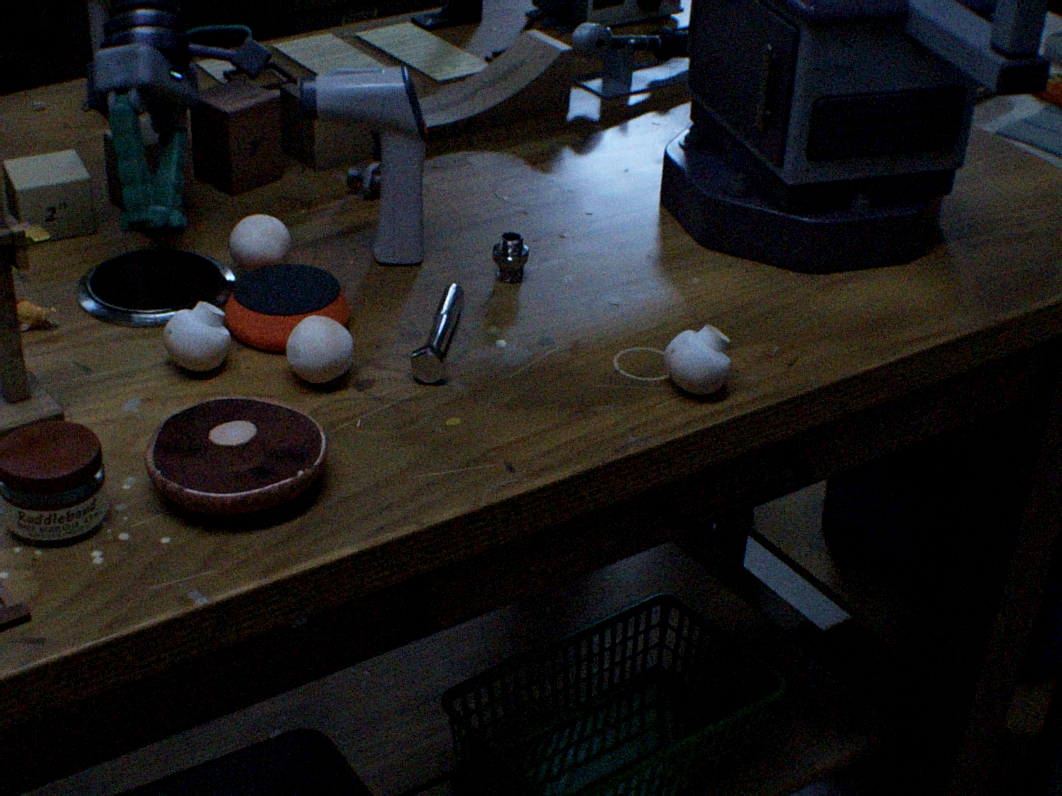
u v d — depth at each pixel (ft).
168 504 3.362
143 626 3.055
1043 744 5.826
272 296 3.876
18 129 4.890
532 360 3.865
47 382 3.728
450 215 4.474
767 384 3.812
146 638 3.070
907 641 6.358
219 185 4.555
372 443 3.564
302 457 3.384
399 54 5.420
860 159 4.147
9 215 3.329
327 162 4.679
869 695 5.899
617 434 3.622
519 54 5.059
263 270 3.979
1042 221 4.588
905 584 6.602
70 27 11.158
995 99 5.513
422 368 3.736
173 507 3.354
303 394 3.716
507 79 5.007
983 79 3.683
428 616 3.650
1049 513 4.989
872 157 4.155
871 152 4.133
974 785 5.673
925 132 4.148
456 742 5.379
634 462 3.592
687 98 5.218
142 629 3.055
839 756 5.552
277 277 3.952
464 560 3.617
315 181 4.627
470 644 5.969
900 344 3.986
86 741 3.331
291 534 3.288
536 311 4.055
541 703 5.558
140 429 3.582
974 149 4.984
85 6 11.140
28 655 2.973
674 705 5.728
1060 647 6.085
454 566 3.609
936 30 3.829
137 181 3.975
